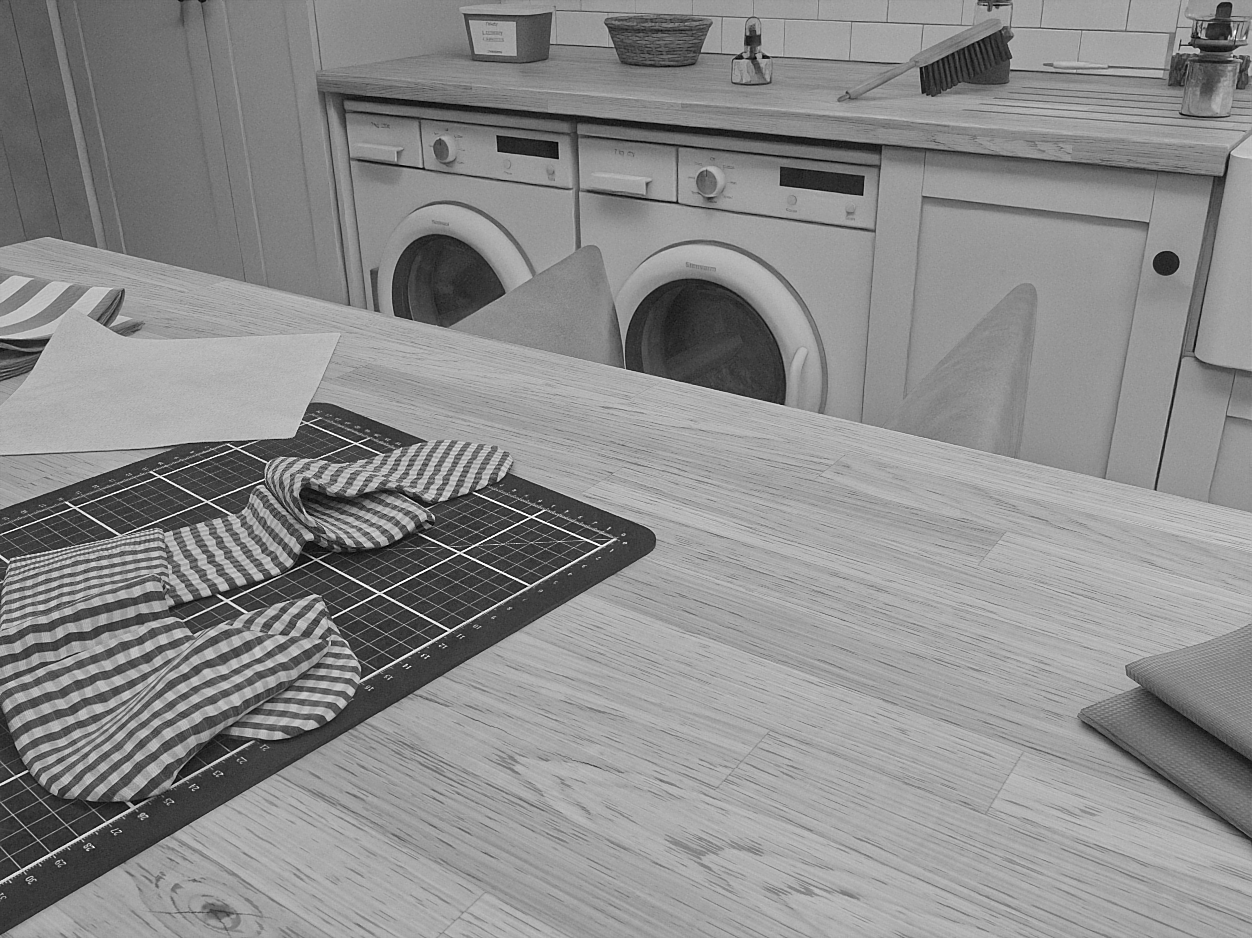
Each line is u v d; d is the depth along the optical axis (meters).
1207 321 1.611
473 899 0.387
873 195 1.873
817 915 0.378
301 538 0.574
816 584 0.562
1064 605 0.542
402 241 2.461
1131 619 0.530
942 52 1.919
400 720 0.474
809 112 1.840
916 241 1.836
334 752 0.456
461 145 2.329
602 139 2.136
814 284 1.995
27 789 0.436
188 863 0.404
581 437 0.723
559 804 0.428
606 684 0.493
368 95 2.368
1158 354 1.688
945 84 1.945
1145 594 0.549
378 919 0.380
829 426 0.732
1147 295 1.668
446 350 0.871
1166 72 2.084
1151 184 1.613
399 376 0.824
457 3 2.740
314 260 2.687
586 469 0.682
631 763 0.447
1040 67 2.199
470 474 0.663
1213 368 1.652
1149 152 1.581
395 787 0.437
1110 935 0.369
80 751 0.446
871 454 0.693
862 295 1.951
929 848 0.404
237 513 0.626
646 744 0.457
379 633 0.526
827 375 2.047
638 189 2.094
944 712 0.472
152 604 0.514
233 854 0.408
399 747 0.458
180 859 0.406
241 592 0.560
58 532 0.619
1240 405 1.650
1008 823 0.414
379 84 2.339
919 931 0.372
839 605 0.545
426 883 0.394
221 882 0.396
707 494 0.650
